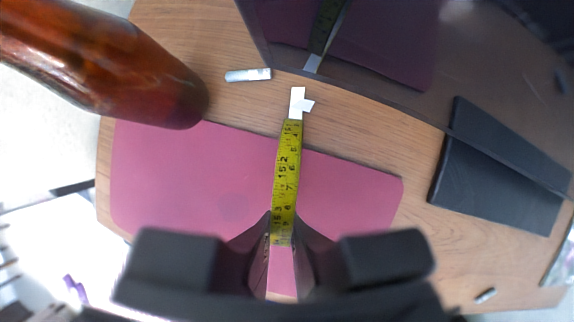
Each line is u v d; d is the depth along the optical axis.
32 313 1.071
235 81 0.178
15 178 0.126
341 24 0.050
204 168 0.191
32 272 0.982
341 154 0.187
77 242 0.843
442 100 0.073
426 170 0.185
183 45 0.178
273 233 0.105
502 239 0.192
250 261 0.062
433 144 0.181
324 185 0.188
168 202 0.198
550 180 0.092
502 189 0.171
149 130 0.189
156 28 0.176
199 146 0.188
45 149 0.160
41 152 0.155
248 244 0.074
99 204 0.210
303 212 0.192
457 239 0.194
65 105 0.177
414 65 0.057
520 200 0.171
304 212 0.192
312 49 0.076
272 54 0.094
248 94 0.183
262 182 0.190
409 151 0.183
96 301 0.918
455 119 0.087
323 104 0.182
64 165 0.195
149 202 0.200
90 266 0.863
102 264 0.847
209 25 0.175
